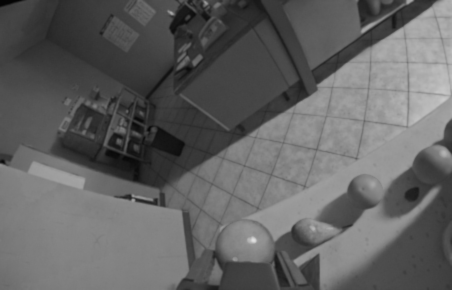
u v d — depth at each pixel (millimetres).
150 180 2722
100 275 859
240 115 1482
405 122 831
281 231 348
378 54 1074
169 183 2316
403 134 250
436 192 181
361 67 1155
